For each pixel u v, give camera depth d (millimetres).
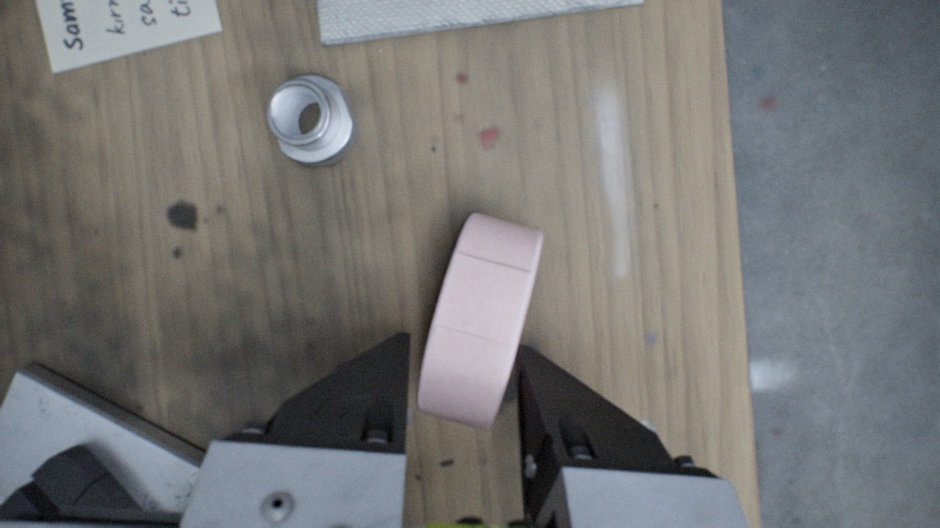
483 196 227
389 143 229
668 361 224
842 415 1087
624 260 223
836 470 1094
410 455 235
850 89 1052
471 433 233
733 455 224
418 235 230
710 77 216
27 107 242
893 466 1084
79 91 239
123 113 238
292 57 230
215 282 239
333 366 236
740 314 221
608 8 218
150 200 239
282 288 236
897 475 1084
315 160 220
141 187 239
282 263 236
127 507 230
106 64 237
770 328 1090
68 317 245
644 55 218
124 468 235
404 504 237
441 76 225
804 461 1098
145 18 234
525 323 228
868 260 1067
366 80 228
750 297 1090
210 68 234
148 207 239
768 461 1104
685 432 225
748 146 1074
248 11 231
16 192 244
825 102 1058
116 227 241
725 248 220
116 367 244
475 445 233
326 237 233
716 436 224
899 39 1040
